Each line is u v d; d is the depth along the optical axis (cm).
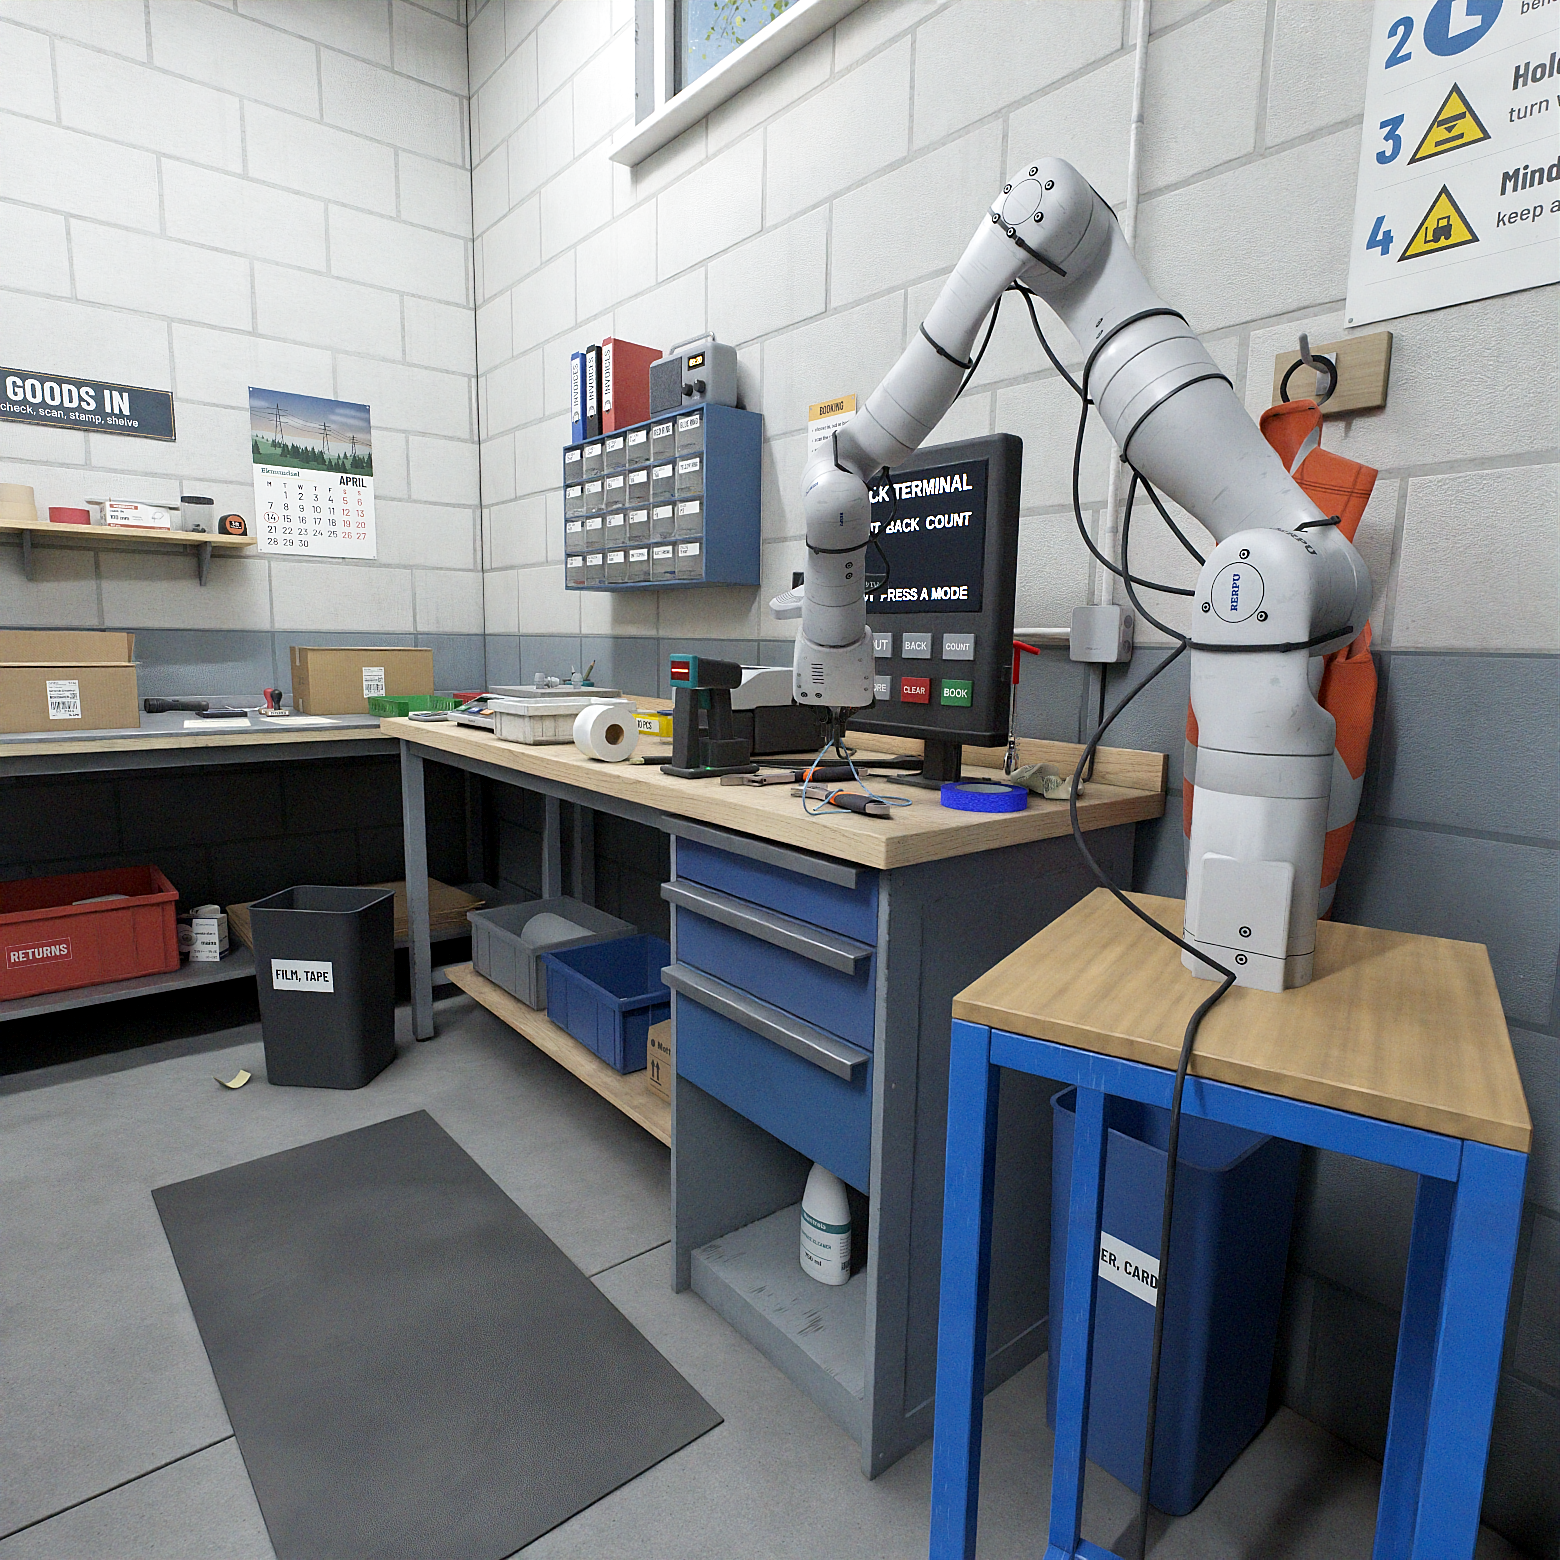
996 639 132.4
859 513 100.4
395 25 312.5
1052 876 140.8
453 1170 204.4
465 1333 156.9
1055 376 162.0
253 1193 194.8
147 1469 131.1
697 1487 129.8
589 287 277.6
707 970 151.9
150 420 284.0
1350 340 125.5
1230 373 139.6
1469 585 119.2
